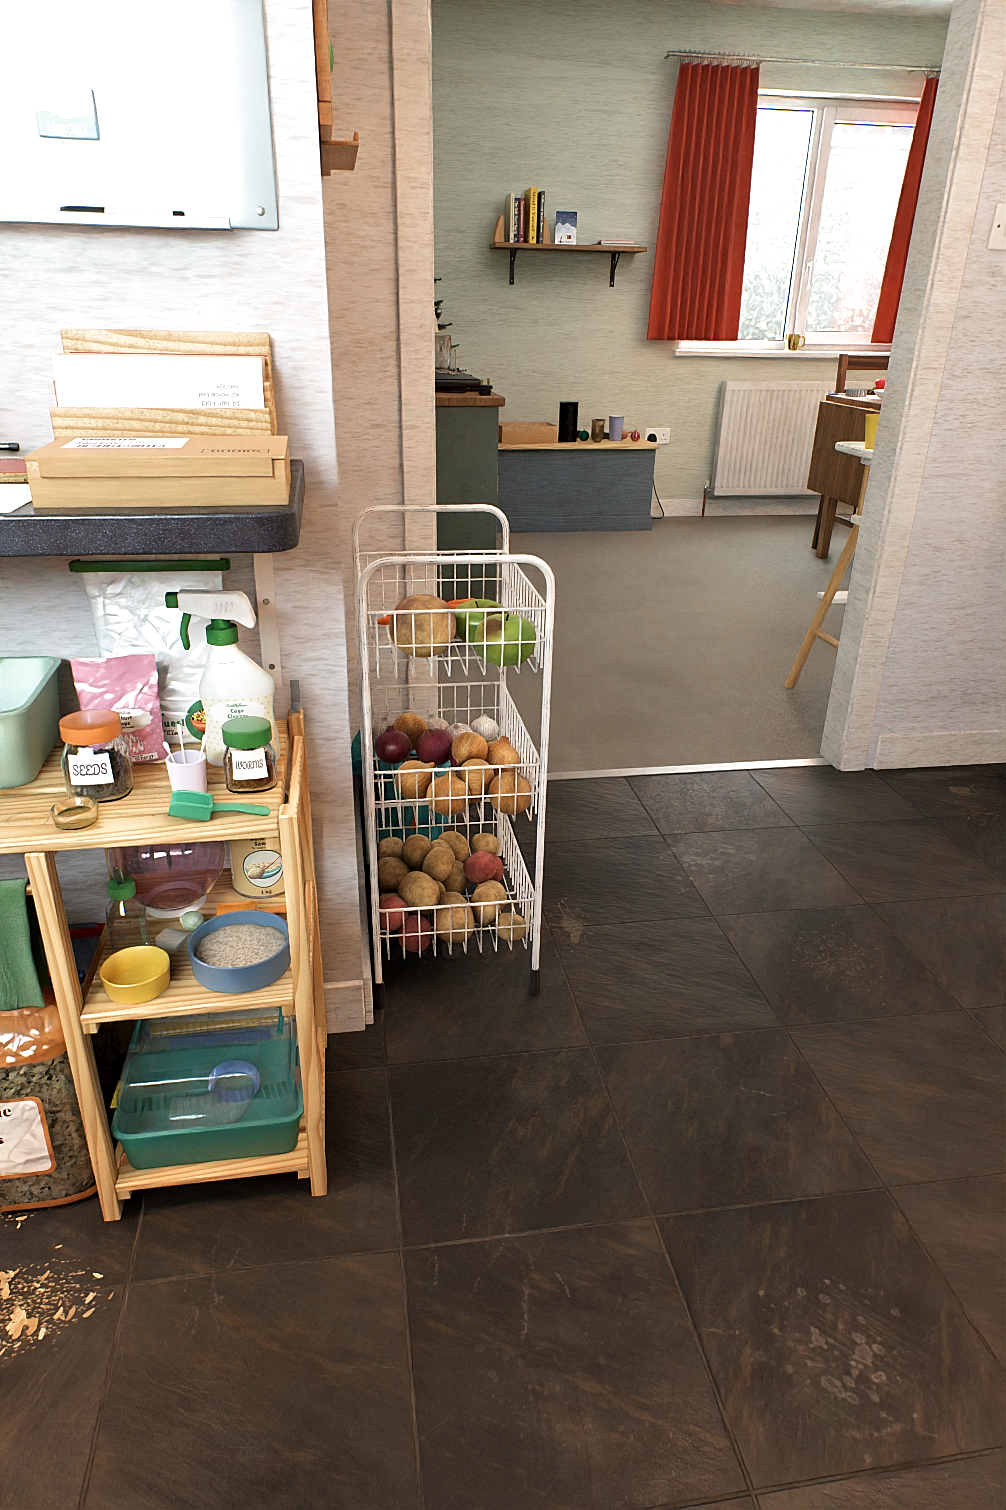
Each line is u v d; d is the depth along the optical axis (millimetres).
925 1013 1655
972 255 2045
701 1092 1476
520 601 1605
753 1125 1418
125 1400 1047
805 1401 1060
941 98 1981
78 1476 979
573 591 4125
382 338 1930
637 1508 962
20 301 1091
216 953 1192
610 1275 1193
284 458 911
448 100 4674
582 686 3075
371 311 1906
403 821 1929
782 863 2100
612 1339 1119
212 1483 976
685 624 3714
